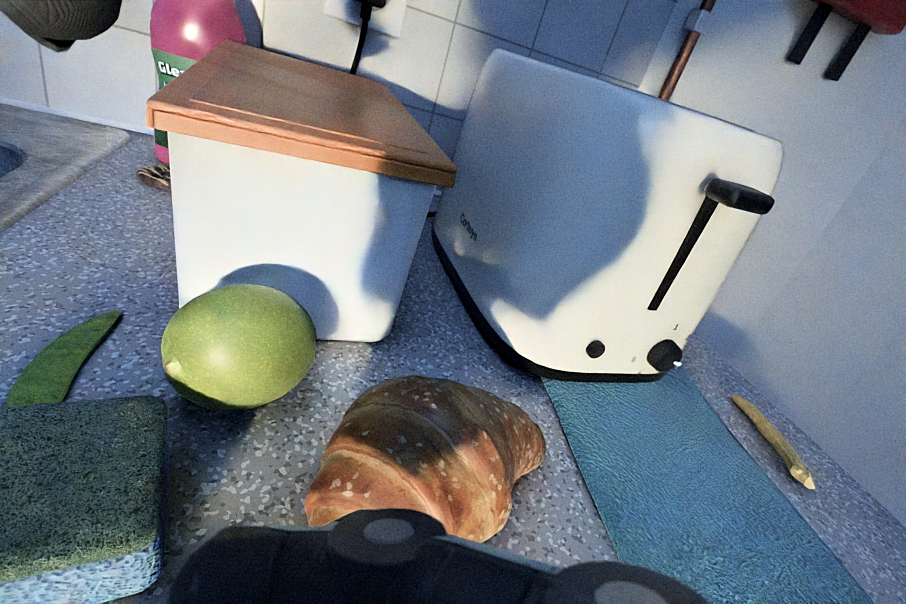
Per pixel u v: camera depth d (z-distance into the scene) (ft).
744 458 1.043
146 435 0.563
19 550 0.429
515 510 0.752
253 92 0.840
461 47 1.779
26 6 0.306
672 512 0.832
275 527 0.281
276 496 0.656
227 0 1.345
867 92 2.344
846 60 2.133
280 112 0.772
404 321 1.130
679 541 0.779
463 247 1.293
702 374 1.342
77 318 0.834
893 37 2.209
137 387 0.745
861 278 2.586
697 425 1.095
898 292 2.420
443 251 1.433
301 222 0.807
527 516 0.749
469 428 0.629
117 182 1.314
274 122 0.718
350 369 0.927
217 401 0.676
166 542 0.566
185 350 0.639
